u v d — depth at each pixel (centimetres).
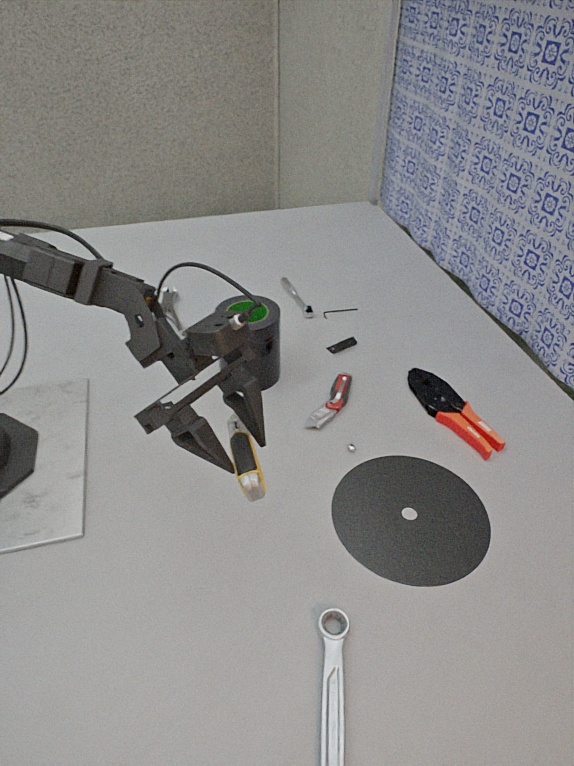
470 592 69.6
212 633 65.4
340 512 78.8
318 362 106.5
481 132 113.9
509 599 68.8
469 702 59.6
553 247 99.6
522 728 57.7
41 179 280.7
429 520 77.8
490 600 68.7
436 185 134.6
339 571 71.8
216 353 49.2
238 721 58.1
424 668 62.4
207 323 50.7
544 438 90.7
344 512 78.8
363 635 65.3
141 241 147.7
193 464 86.1
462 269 130.9
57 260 52.3
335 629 65.8
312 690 60.5
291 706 59.3
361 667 62.4
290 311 120.8
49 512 77.8
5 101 255.5
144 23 250.5
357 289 128.3
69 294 53.9
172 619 66.7
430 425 93.0
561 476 84.4
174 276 132.8
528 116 99.5
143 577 71.0
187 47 260.9
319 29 214.8
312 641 64.7
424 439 90.5
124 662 62.8
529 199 103.1
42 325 116.2
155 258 140.1
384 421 93.8
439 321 117.9
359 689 60.6
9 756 55.6
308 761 55.4
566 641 64.8
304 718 58.4
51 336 113.0
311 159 251.3
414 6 131.4
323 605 68.1
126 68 259.8
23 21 238.8
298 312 120.5
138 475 84.3
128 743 56.5
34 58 248.1
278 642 64.6
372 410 95.9
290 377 102.9
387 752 56.0
